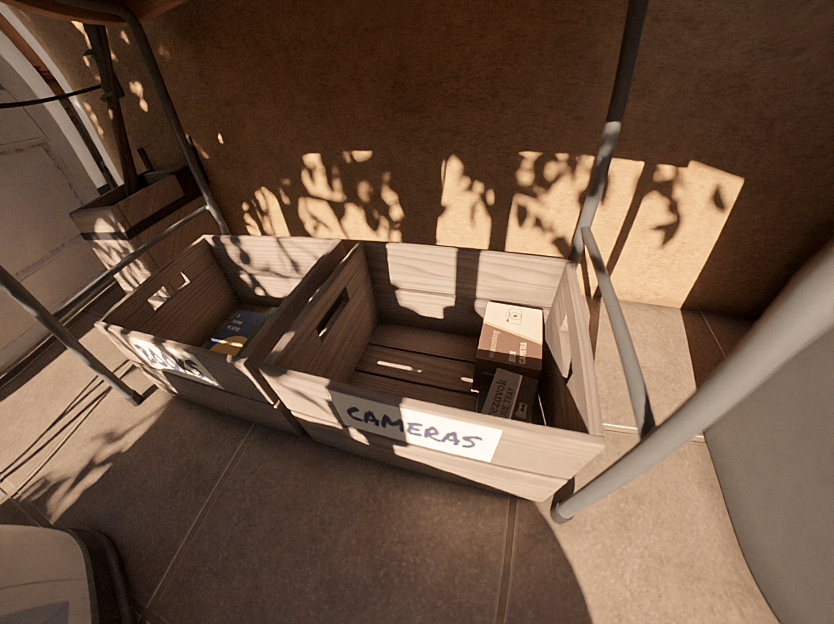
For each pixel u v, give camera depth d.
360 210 0.691
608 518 0.348
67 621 0.228
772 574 0.243
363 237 0.744
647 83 0.372
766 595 0.246
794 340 0.094
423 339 0.606
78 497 0.396
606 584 0.292
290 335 0.363
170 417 0.518
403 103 0.505
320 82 0.510
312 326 0.402
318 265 0.478
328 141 0.591
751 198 0.416
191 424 0.506
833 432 0.211
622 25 0.331
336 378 0.494
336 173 0.639
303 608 0.304
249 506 0.399
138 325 0.494
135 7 0.393
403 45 0.437
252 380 0.359
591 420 0.250
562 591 0.296
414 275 0.538
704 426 0.147
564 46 0.377
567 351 0.384
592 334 0.588
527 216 0.590
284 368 0.325
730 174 0.407
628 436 0.426
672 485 0.361
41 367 0.643
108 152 0.755
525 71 0.419
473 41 0.409
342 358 0.505
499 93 0.453
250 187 0.725
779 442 0.260
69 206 0.730
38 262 0.676
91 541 0.318
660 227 0.517
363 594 0.315
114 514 0.381
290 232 0.798
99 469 0.437
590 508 0.361
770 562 0.246
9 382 0.610
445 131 0.521
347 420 0.352
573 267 0.419
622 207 0.518
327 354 0.453
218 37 0.478
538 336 0.444
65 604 0.238
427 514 0.381
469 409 0.483
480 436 0.279
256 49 0.486
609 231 0.558
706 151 0.401
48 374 0.622
